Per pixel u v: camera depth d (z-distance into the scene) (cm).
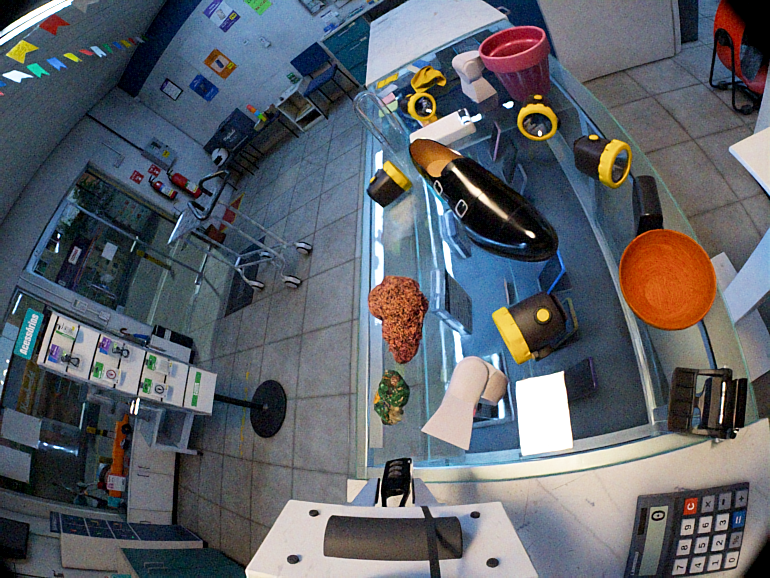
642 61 122.7
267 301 256.1
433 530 12.5
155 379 133.7
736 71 61.6
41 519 127.6
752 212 70.2
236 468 200.8
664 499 18.3
